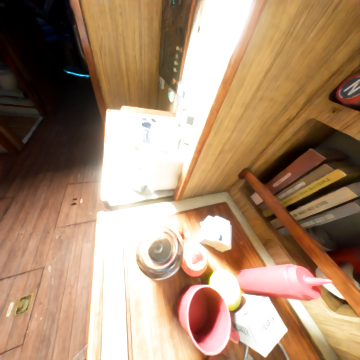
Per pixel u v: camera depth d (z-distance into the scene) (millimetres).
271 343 203
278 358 255
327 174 280
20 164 1240
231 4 402
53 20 2952
